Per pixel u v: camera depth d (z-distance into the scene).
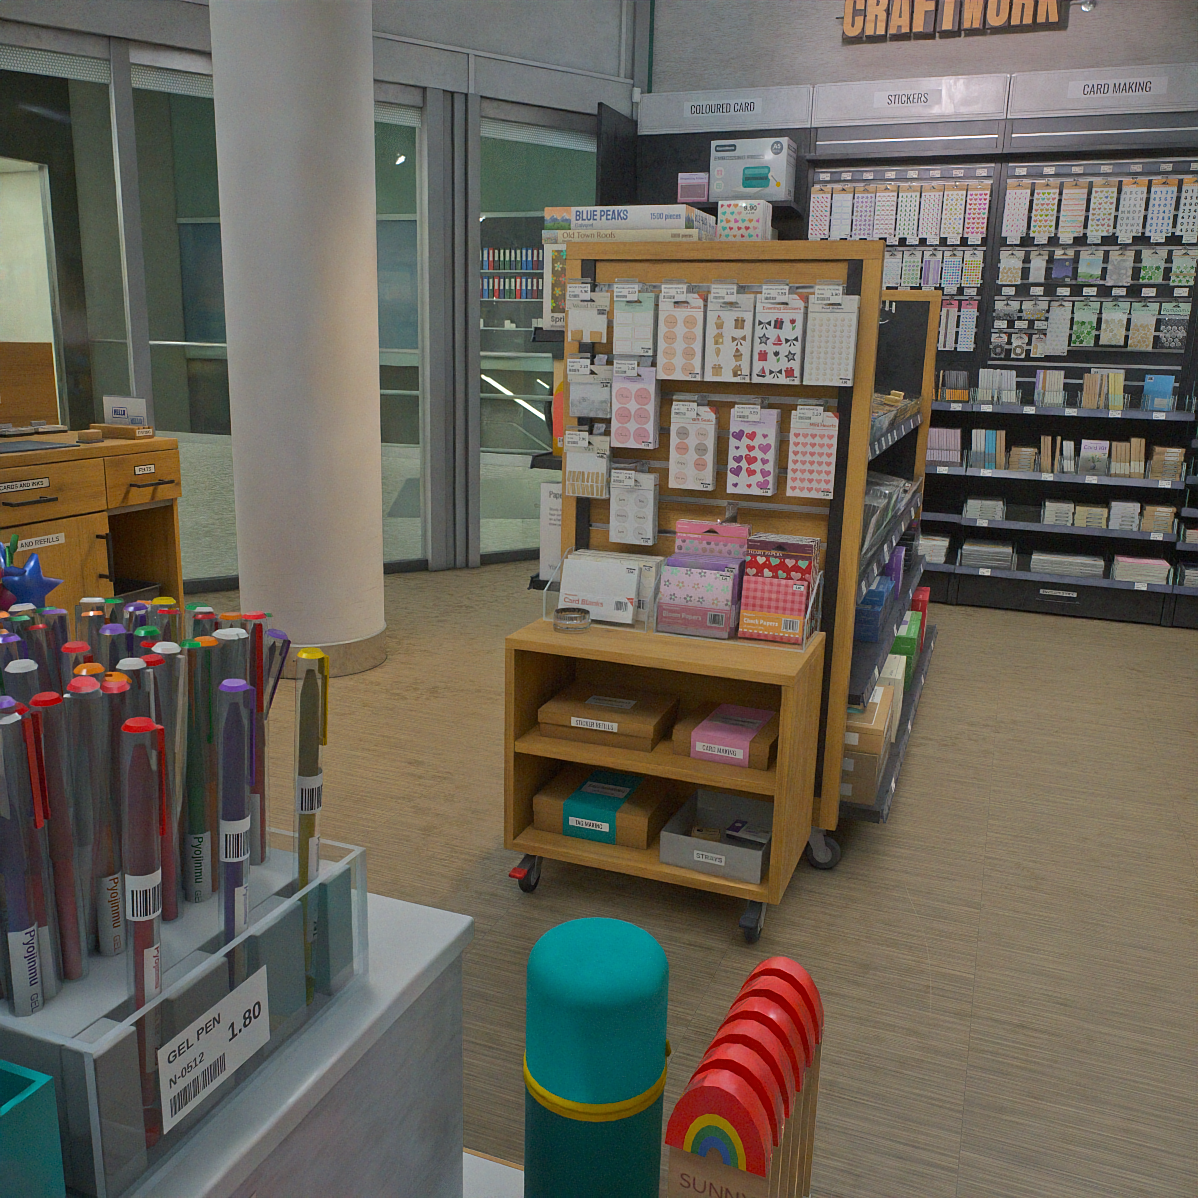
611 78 5.441
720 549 2.272
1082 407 4.754
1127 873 2.469
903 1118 1.662
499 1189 0.588
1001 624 4.706
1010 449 5.257
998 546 5.016
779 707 2.353
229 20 3.264
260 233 3.375
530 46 5.189
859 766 2.416
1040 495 5.251
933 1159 1.579
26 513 2.561
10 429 2.914
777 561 2.189
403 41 4.838
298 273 3.402
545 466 2.508
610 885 2.351
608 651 2.107
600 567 2.304
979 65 5.028
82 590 2.742
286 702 3.462
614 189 5.377
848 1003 1.950
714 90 5.395
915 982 2.021
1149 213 4.795
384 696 3.545
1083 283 4.939
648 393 2.267
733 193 5.170
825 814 2.394
